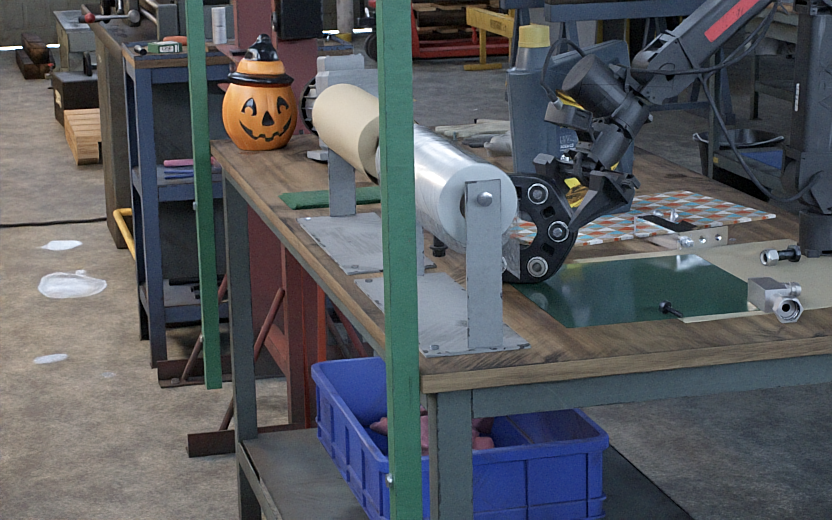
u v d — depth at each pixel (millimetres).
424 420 3461
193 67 3448
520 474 3084
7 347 5082
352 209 2772
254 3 4509
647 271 2391
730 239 2564
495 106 9327
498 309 2041
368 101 2516
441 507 2023
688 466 4005
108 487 3961
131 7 5565
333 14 12908
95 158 7894
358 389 3611
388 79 1882
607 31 10082
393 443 1978
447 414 2000
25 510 3837
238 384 3584
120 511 3818
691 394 2070
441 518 2026
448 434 2006
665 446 4138
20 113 9481
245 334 3565
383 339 2133
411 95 1892
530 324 2152
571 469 3106
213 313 3566
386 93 1885
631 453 4097
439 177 2043
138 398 4588
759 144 6512
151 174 4729
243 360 3576
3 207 7040
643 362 2023
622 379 2044
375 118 2408
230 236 3513
